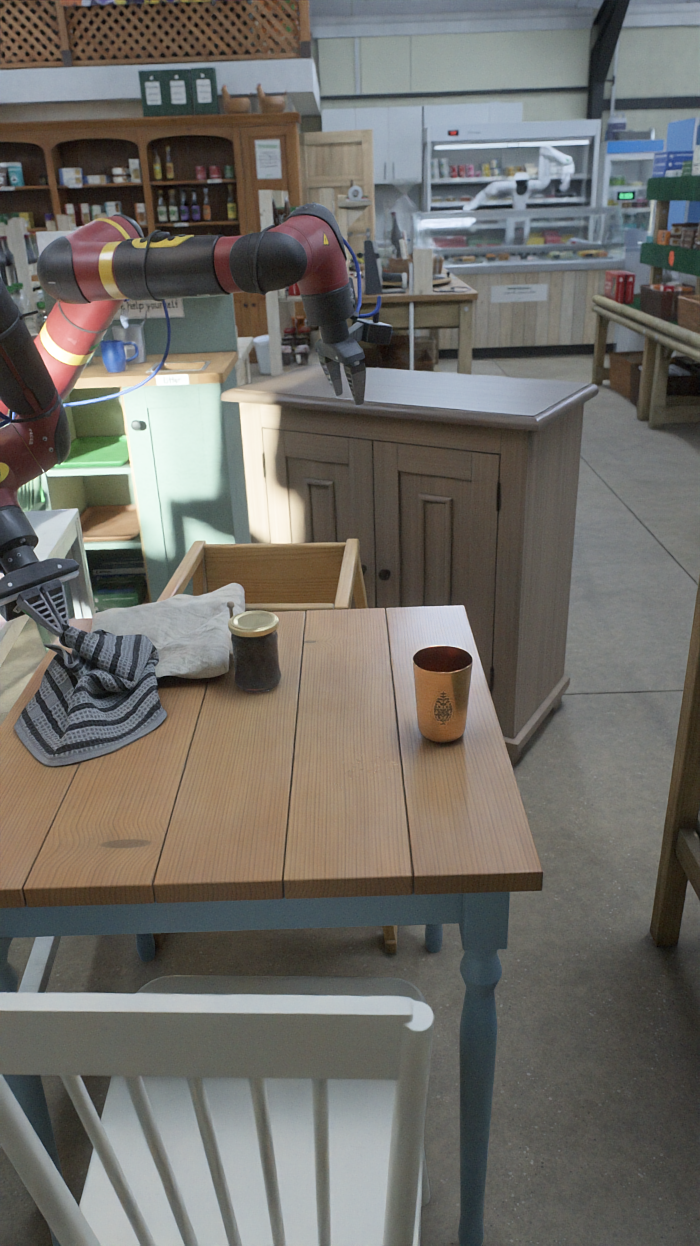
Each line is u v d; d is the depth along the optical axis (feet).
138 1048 2.238
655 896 6.059
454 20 32.199
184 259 4.556
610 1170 4.719
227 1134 3.360
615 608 10.970
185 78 25.011
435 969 5.975
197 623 5.033
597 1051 5.369
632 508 14.329
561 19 32.135
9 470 4.256
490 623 7.546
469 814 3.502
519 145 32.025
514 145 32.019
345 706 4.271
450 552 7.499
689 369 20.238
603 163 32.551
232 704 4.323
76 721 3.982
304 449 7.842
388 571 7.867
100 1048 2.244
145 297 4.811
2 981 3.576
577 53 32.647
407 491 7.502
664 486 15.311
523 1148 4.842
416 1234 3.023
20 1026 2.202
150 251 4.634
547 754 8.196
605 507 14.416
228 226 27.681
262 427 8.003
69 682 4.209
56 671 4.260
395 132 32.836
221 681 4.533
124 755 3.956
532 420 6.591
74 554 7.060
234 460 10.235
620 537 13.170
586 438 18.388
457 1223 4.502
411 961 6.044
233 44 25.175
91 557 11.393
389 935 6.072
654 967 5.930
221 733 4.092
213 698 4.381
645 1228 4.451
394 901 3.417
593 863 6.859
